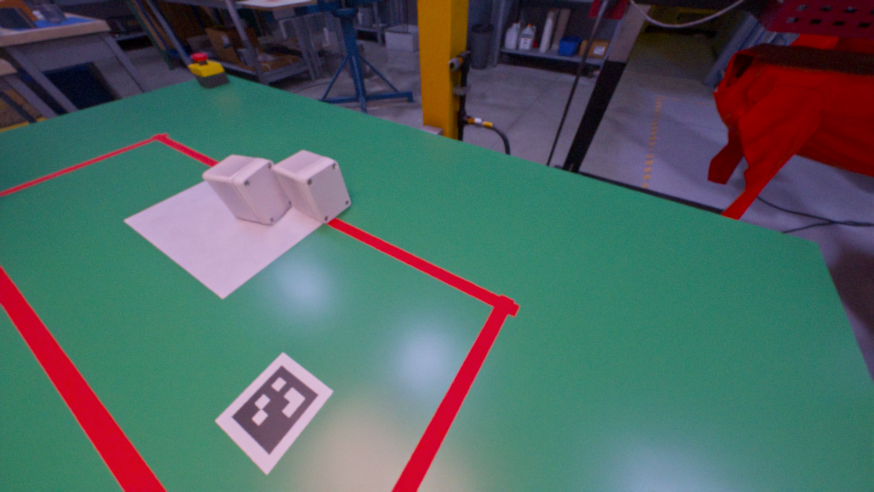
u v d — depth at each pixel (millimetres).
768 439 250
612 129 2564
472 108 2899
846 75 780
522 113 2810
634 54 4284
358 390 279
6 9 1404
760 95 883
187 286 364
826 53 944
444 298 351
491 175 536
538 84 3386
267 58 3174
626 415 263
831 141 887
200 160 576
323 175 399
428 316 334
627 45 1066
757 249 405
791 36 2618
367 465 239
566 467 237
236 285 364
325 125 686
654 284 364
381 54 4323
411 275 375
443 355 302
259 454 244
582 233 428
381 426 258
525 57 4098
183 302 348
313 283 367
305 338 315
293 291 358
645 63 3963
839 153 914
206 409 268
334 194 431
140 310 340
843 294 1357
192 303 347
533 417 262
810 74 790
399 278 372
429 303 346
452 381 284
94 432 255
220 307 343
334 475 234
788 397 273
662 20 5185
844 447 246
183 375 289
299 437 252
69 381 285
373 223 445
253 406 269
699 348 306
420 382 284
